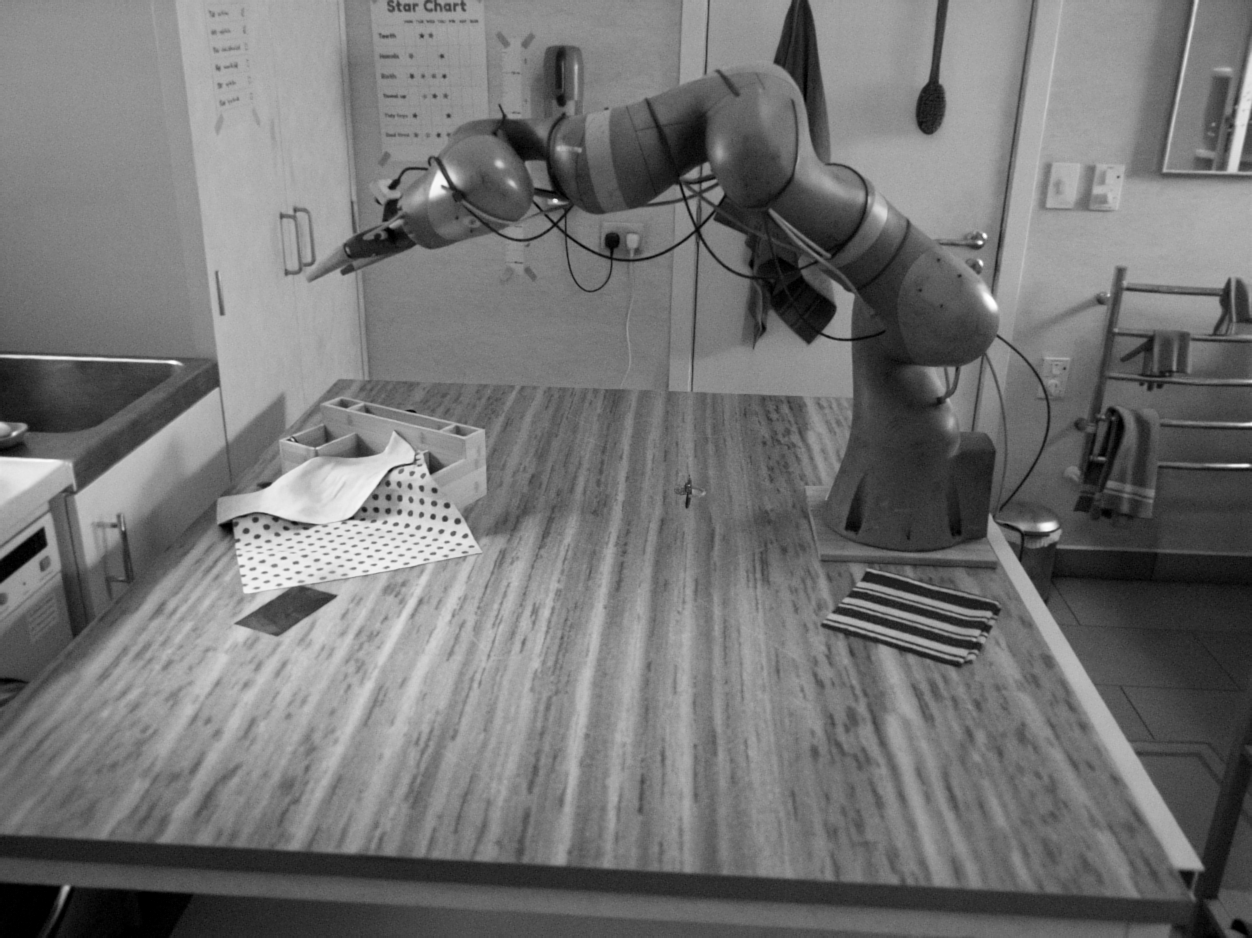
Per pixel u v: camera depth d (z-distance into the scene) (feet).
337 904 5.739
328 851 3.647
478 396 8.102
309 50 8.713
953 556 5.689
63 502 5.569
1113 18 9.234
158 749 4.133
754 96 4.659
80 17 6.475
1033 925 3.633
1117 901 3.539
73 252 6.987
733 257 10.130
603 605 5.229
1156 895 3.540
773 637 4.988
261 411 8.002
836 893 3.589
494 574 5.499
